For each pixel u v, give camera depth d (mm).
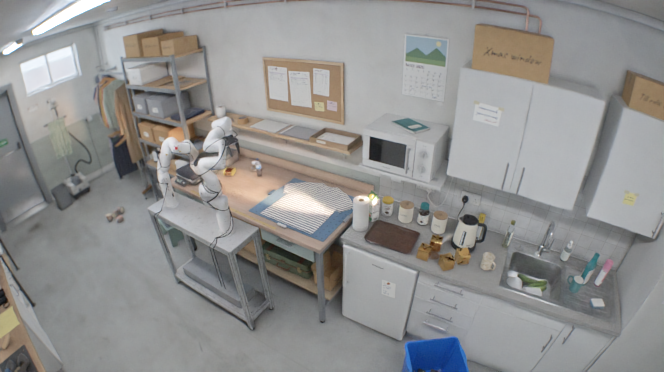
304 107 2765
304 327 2727
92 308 2780
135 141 4083
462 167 1906
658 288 1192
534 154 1614
